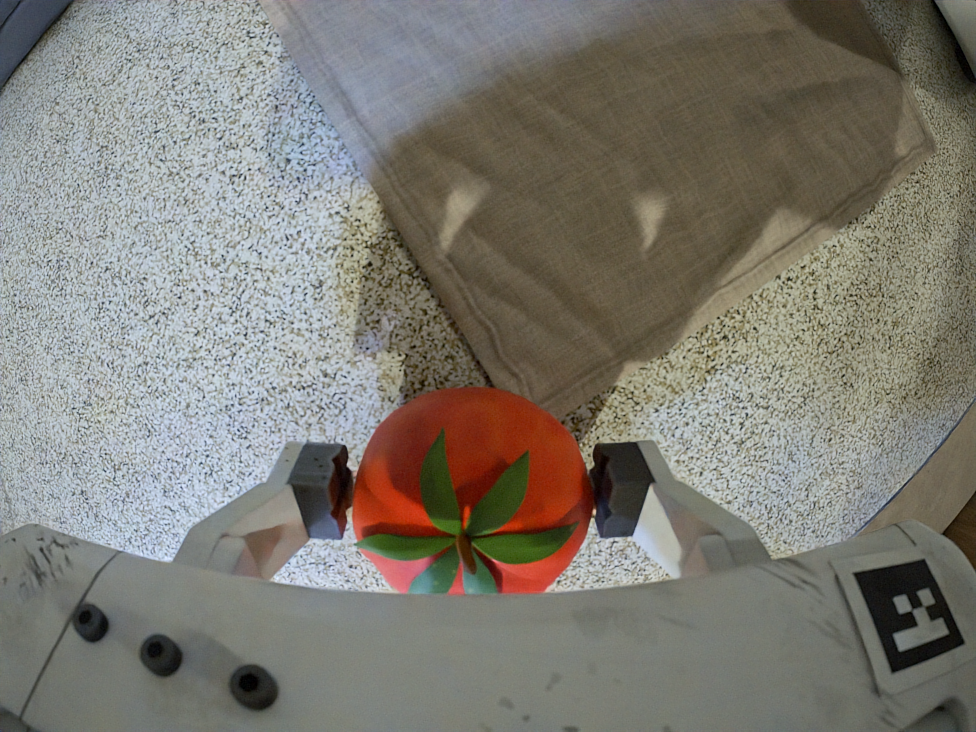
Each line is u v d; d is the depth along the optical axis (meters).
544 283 0.123
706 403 0.130
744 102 0.116
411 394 0.128
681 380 0.129
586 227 0.121
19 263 0.117
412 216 0.120
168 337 0.124
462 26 0.112
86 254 0.118
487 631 0.053
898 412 0.133
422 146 0.117
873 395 0.132
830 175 0.119
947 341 0.130
